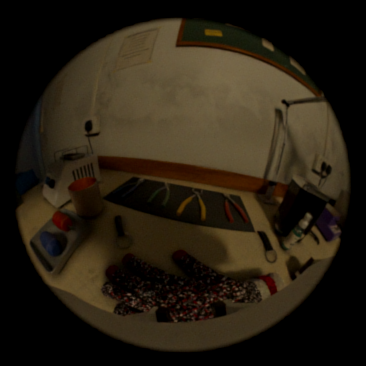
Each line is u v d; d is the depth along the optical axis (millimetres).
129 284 98
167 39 190
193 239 203
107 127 420
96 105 370
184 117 365
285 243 158
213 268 147
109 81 309
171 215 258
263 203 346
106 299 73
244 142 365
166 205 290
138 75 297
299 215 160
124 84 319
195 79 289
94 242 153
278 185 384
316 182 332
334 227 116
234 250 179
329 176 281
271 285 75
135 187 336
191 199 314
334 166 240
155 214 254
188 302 82
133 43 194
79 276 84
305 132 263
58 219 127
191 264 139
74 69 223
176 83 306
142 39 183
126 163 465
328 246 102
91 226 184
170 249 178
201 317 61
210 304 76
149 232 207
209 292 92
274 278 83
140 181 382
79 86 306
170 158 444
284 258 140
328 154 240
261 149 360
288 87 198
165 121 382
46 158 636
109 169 497
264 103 276
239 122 336
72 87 302
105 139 448
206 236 212
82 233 145
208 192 377
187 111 353
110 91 335
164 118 377
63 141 495
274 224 243
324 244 119
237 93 287
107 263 127
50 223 130
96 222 198
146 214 254
